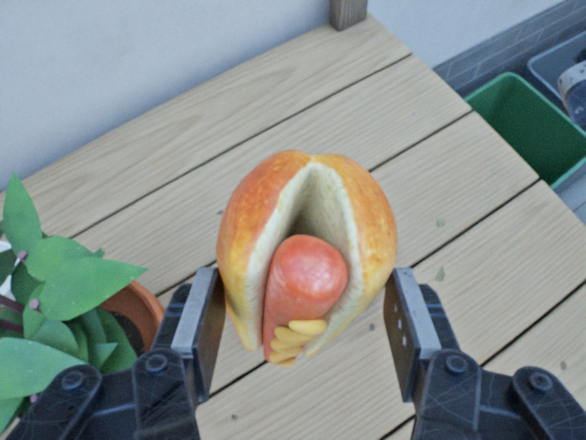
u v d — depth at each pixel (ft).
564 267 1.371
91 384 0.295
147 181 1.606
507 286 1.358
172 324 0.376
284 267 0.302
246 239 0.316
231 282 0.348
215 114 1.721
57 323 0.720
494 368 1.255
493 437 0.304
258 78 1.788
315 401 1.251
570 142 3.102
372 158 1.590
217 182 1.586
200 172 1.608
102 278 0.645
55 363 0.660
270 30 1.845
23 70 1.355
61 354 0.666
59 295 0.657
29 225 0.787
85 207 1.576
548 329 1.291
